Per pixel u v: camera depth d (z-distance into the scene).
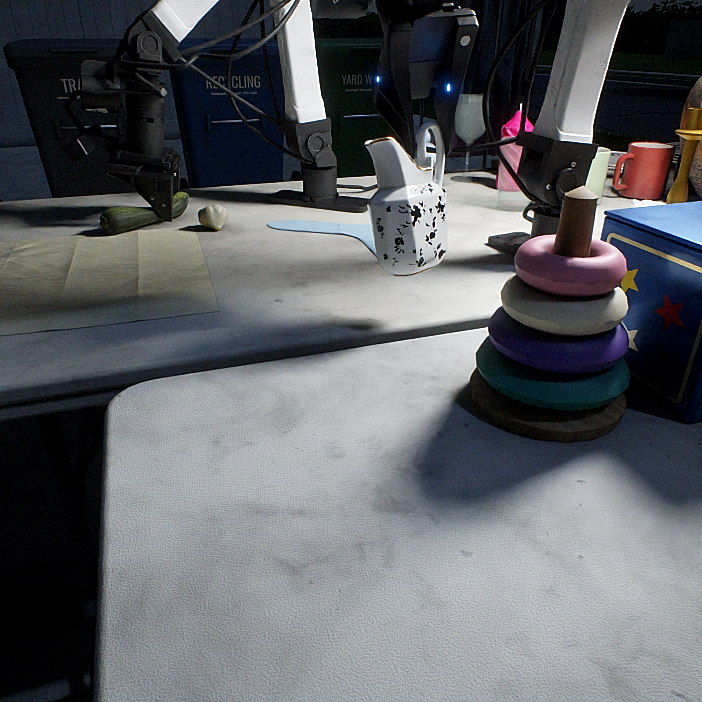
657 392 0.502
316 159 1.031
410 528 0.378
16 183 4.689
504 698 0.281
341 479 0.420
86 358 0.579
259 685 0.287
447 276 0.777
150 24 0.853
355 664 0.296
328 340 0.623
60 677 1.069
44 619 1.176
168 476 0.423
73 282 0.755
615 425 0.473
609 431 0.467
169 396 0.518
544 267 0.428
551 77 0.732
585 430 0.453
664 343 0.487
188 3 0.870
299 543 0.367
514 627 0.315
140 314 0.667
